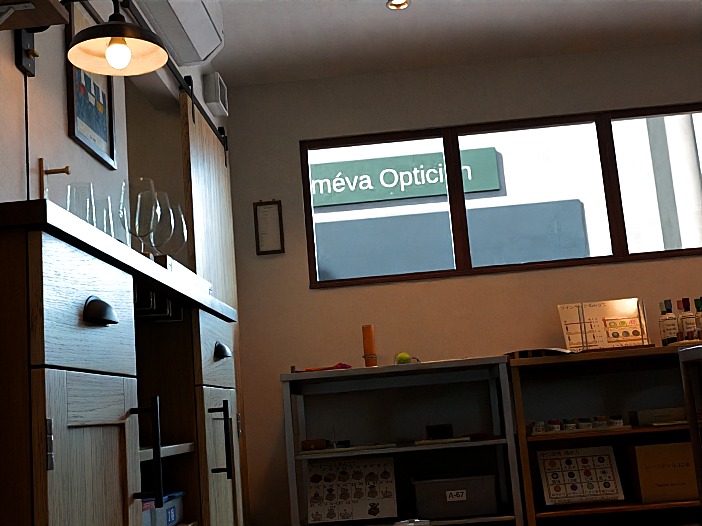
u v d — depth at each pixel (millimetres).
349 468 4366
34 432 1061
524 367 4403
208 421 1942
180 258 3863
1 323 1083
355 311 4885
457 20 4495
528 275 4859
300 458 4163
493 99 5032
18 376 1072
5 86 2086
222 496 2055
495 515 4126
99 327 1283
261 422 4819
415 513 4460
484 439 4289
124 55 2162
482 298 4855
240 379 4522
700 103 4986
